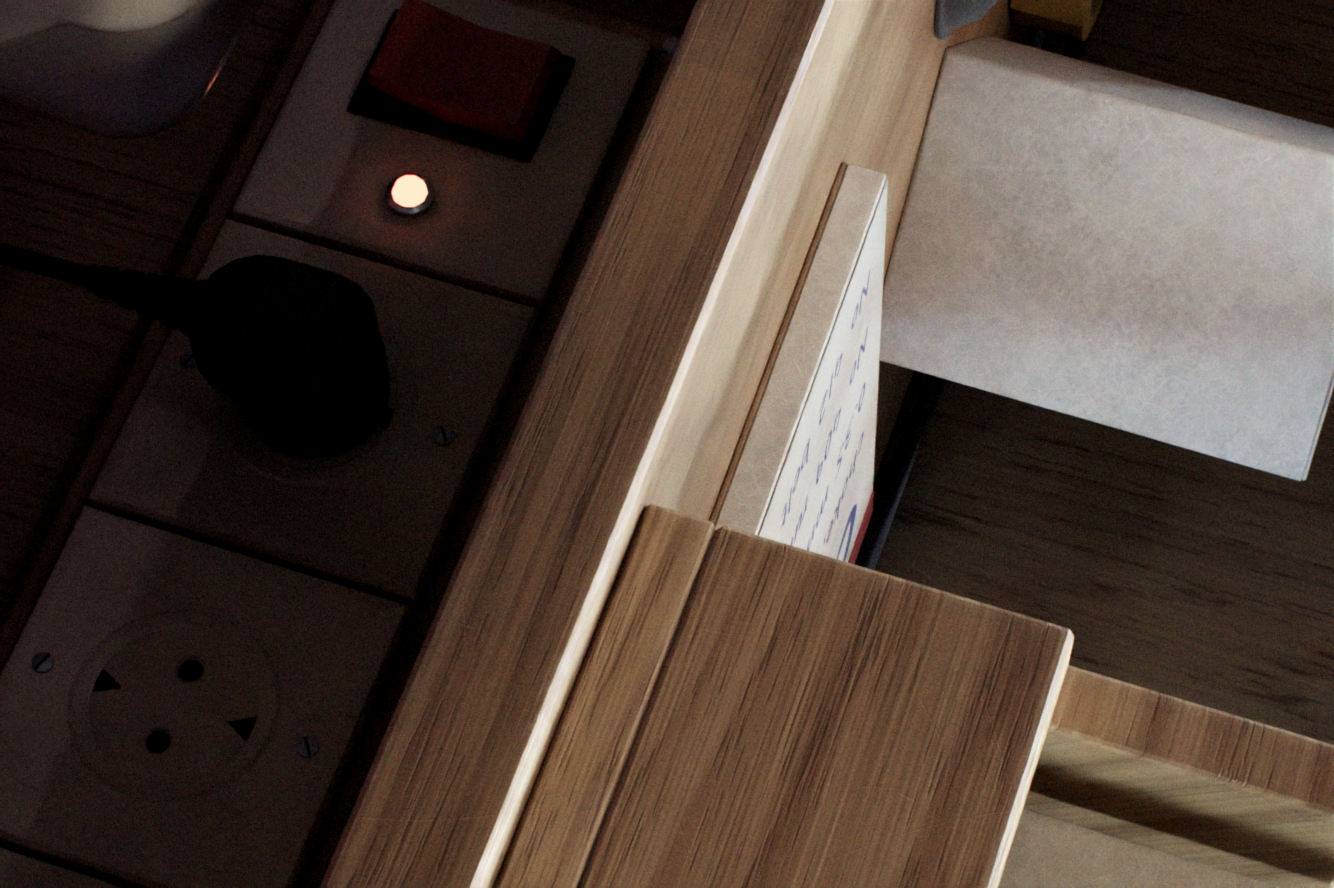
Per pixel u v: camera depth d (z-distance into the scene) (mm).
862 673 492
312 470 769
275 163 816
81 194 853
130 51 600
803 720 488
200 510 765
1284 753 497
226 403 779
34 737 736
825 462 631
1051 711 493
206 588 755
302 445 764
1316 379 694
